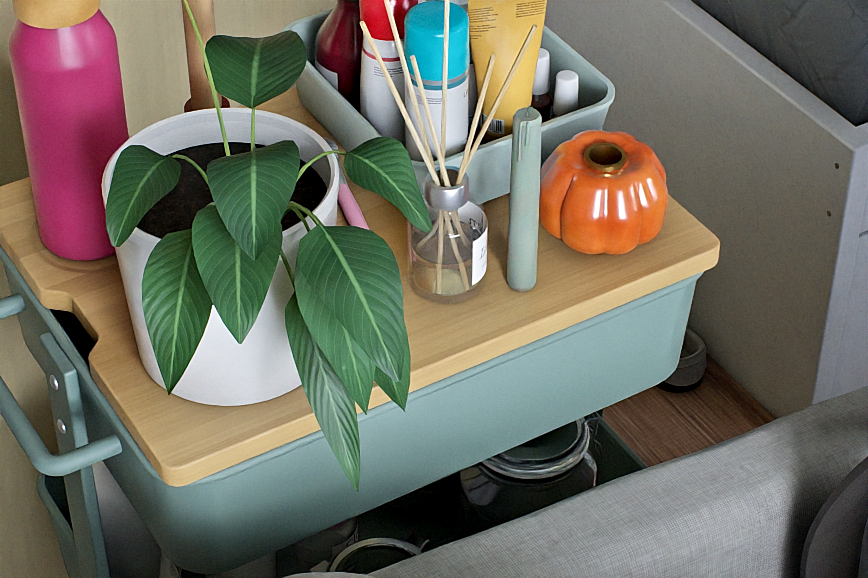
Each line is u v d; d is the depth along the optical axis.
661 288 1.409
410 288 1.383
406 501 1.700
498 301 1.372
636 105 2.429
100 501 1.600
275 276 1.223
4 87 1.642
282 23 2.317
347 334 1.165
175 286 1.127
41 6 1.275
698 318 2.474
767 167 2.227
